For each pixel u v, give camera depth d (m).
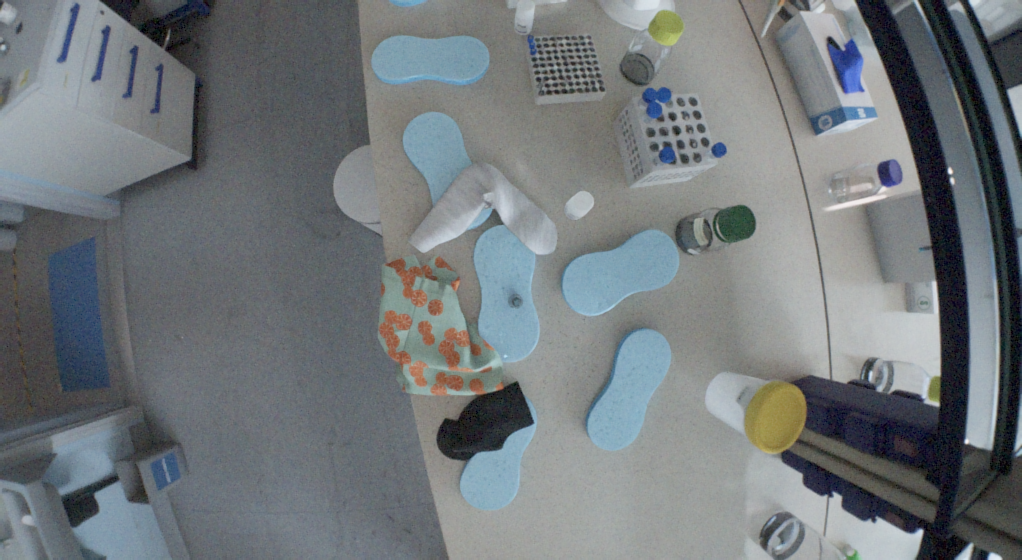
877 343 0.555
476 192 0.536
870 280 0.560
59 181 1.065
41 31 0.580
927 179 0.235
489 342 0.538
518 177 0.563
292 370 1.439
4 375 1.416
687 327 0.555
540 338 0.554
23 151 0.781
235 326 1.445
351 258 1.458
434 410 0.549
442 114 0.551
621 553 0.540
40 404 1.414
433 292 0.534
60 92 0.681
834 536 0.538
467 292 0.556
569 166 0.564
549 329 0.554
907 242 0.484
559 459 0.547
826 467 0.419
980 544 0.153
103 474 1.093
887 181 0.436
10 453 0.691
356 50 1.494
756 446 0.415
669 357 0.538
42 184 0.996
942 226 0.189
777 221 0.563
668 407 0.550
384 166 0.563
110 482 1.095
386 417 1.434
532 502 0.543
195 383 1.433
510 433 0.531
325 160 1.473
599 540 0.541
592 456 0.547
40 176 0.963
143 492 1.207
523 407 0.530
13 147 0.732
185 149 1.315
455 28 0.573
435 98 0.568
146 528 1.216
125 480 1.142
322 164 1.473
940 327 0.240
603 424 0.534
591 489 0.545
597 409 0.535
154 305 1.445
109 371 1.430
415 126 0.550
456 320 0.533
